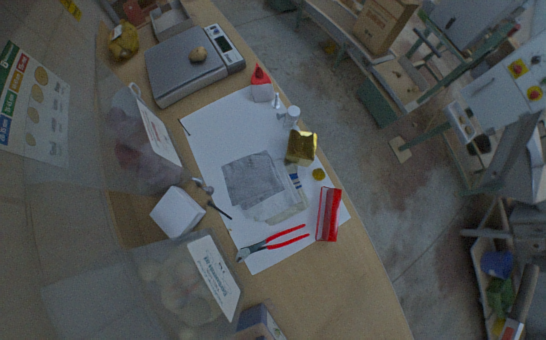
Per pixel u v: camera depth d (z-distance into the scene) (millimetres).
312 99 1555
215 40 534
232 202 458
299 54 1686
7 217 115
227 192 466
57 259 175
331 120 1510
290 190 447
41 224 171
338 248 436
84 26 434
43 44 230
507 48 1170
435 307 1103
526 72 296
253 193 451
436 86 891
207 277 257
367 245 437
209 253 321
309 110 1528
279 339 318
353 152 1446
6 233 106
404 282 1188
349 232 446
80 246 236
